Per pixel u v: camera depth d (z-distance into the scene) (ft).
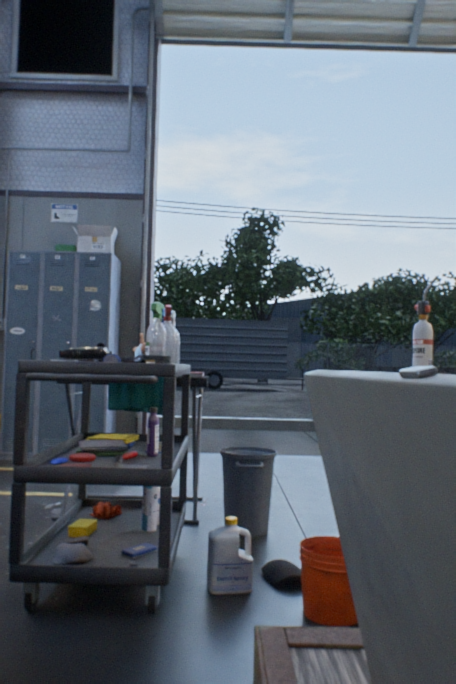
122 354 17.612
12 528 6.192
